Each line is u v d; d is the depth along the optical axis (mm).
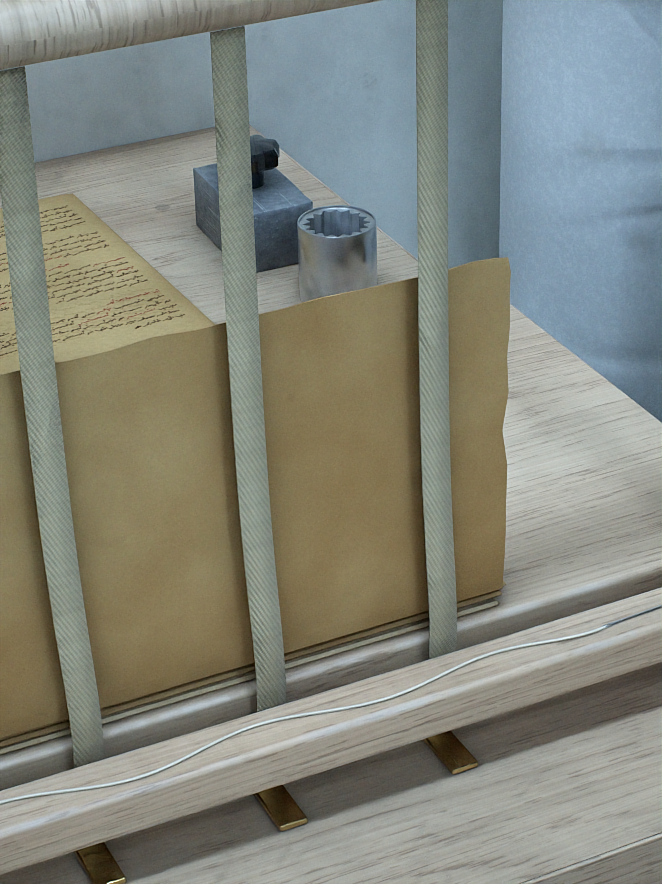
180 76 1443
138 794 796
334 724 827
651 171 1401
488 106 1562
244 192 738
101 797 792
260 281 1261
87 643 795
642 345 1464
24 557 775
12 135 691
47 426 745
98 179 1396
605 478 978
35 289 720
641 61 1362
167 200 1364
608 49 1359
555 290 1455
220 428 788
